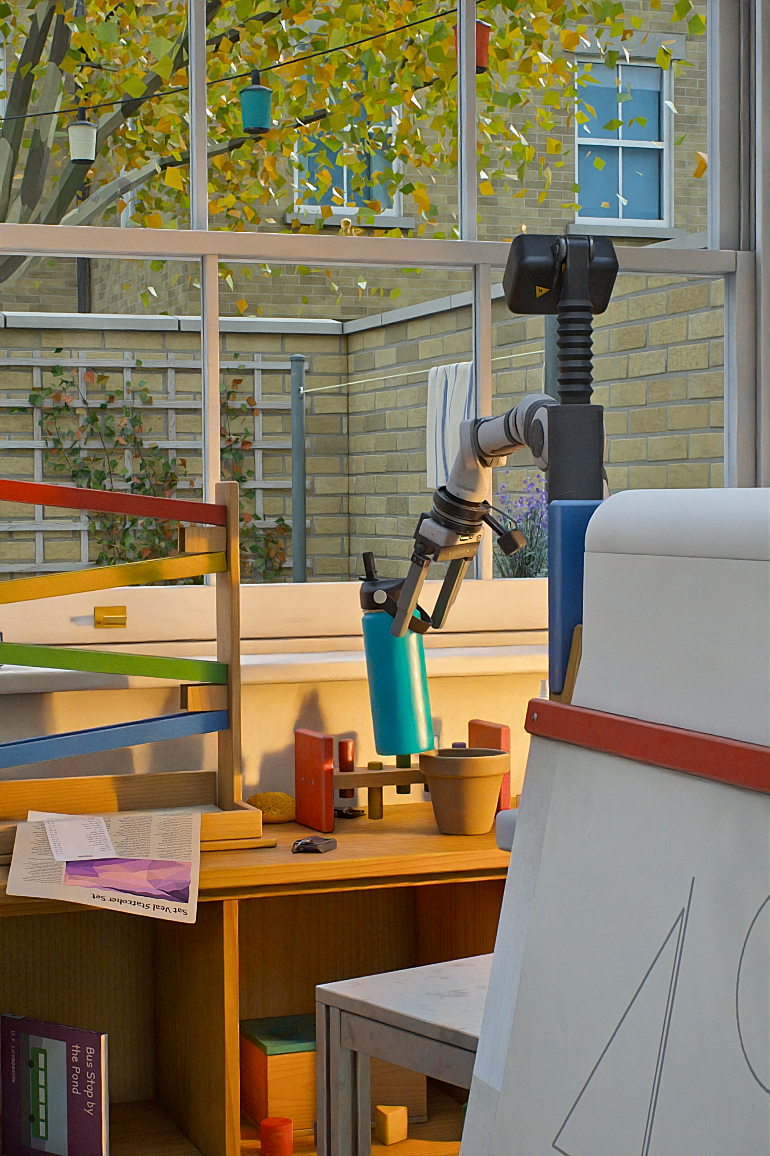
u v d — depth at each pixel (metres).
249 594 2.924
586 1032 1.299
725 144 3.214
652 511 1.328
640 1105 1.221
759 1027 1.116
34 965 2.673
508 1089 1.388
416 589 2.480
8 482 2.473
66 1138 2.436
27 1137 2.476
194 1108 2.533
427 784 2.695
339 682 2.836
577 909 1.339
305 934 2.796
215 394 2.902
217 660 2.621
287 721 2.813
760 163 3.157
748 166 3.217
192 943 2.526
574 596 1.436
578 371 1.930
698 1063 1.168
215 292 2.897
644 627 1.322
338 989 2.073
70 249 2.827
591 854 1.334
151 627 2.878
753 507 1.213
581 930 1.329
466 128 3.072
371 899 2.826
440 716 2.888
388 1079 2.601
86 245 2.830
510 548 2.442
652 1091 1.210
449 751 2.645
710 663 1.241
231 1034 2.399
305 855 2.436
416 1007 1.997
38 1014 2.676
